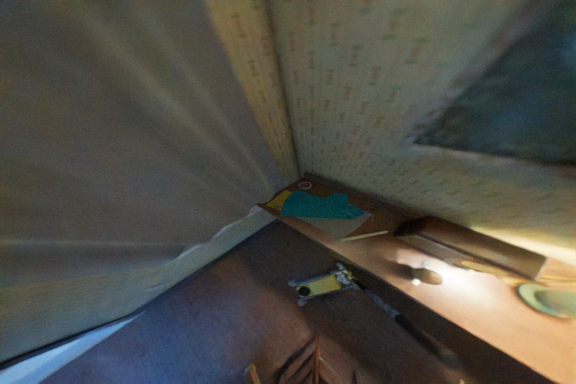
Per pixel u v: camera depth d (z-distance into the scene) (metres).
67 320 0.747
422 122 0.352
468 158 0.366
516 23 0.193
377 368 0.907
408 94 0.334
